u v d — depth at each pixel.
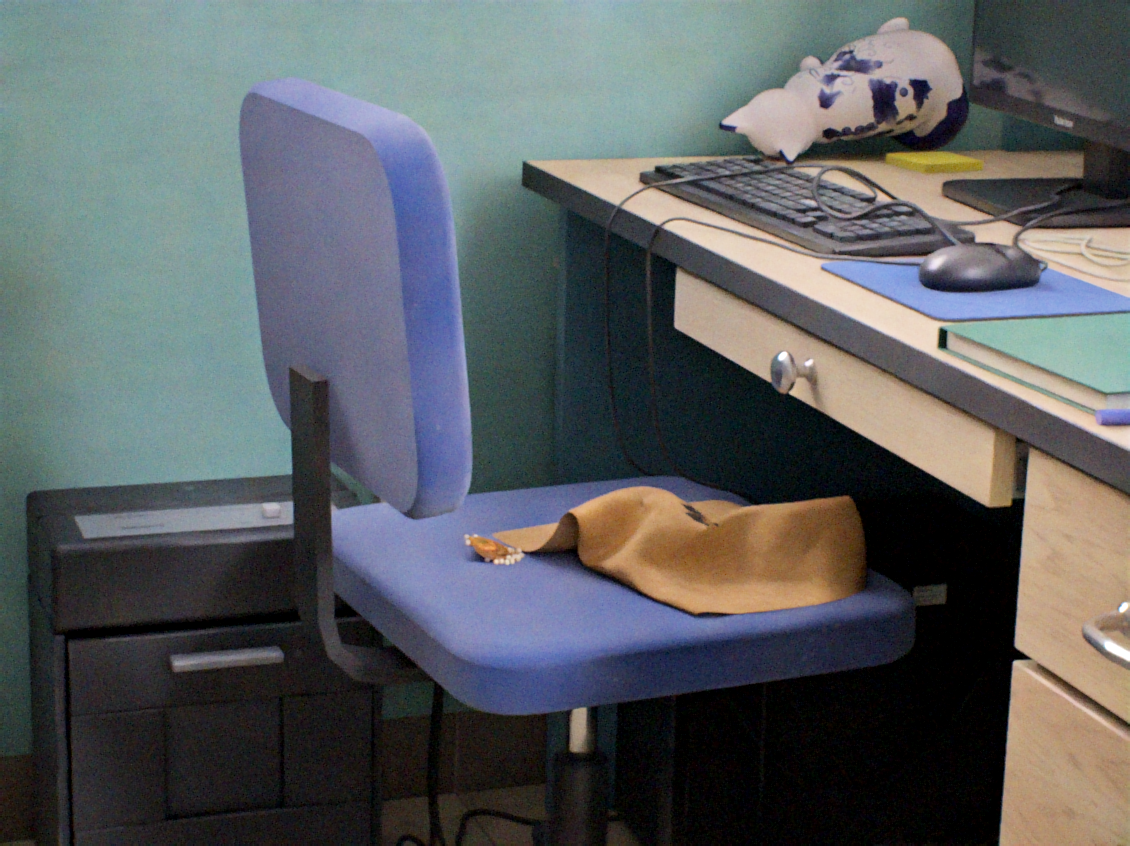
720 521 2.103
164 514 2.465
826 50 2.791
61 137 2.537
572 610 2.031
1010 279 1.973
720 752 2.629
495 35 2.660
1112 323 1.789
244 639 2.433
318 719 2.479
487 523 2.261
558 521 2.273
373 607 2.130
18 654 2.655
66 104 2.530
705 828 2.646
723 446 2.764
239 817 2.477
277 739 2.483
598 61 2.705
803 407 2.785
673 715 2.601
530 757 2.886
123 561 2.380
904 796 2.719
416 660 2.044
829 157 2.715
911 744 2.706
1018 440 1.708
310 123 1.980
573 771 2.223
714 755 2.628
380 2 2.610
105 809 2.428
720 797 2.643
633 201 2.386
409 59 2.635
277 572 2.434
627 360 2.700
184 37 2.552
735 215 2.285
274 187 2.101
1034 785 1.665
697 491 2.393
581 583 2.096
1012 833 1.698
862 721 2.678
